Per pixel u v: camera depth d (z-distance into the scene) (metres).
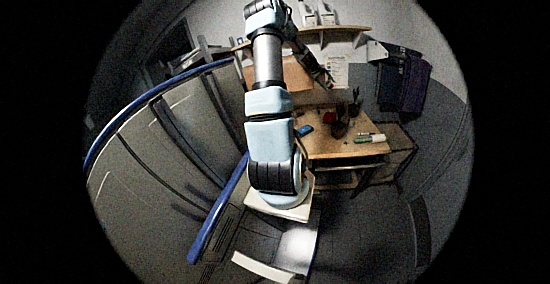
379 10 0.342
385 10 0.312
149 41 0.629
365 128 0.730
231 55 0.861
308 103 1.083
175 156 0.187
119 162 0.080
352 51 0.679
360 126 0.759
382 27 0.443
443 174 0.345
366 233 0.789
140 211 0.100
